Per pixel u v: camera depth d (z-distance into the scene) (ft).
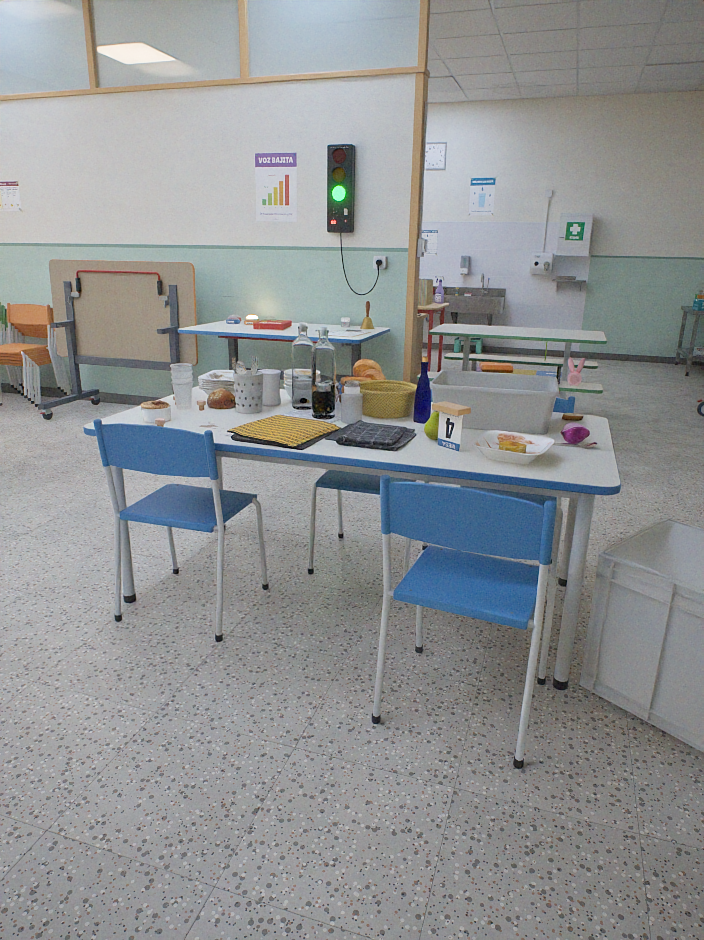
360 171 13.532
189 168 14.646
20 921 3.883
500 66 20.299
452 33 17.369
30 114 15.452
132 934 3.825
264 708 5.764
